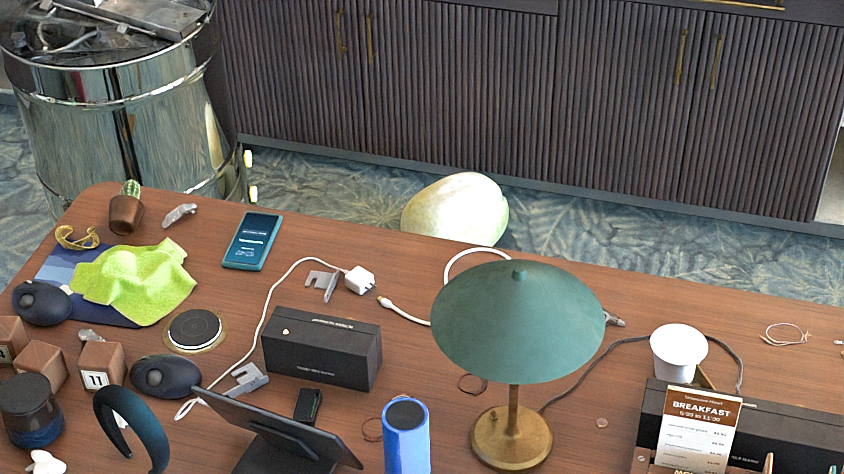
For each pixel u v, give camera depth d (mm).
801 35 3088
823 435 1766
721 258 3520
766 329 2061
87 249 2264
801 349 2023
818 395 1944
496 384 1982
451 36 3405
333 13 3472
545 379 1608
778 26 3090
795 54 3128
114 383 1968
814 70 3143
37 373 1895
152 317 2120
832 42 3077
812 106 3215
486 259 2219
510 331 1616
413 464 1778
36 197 3832
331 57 3580
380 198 3779
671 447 1759
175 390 1962
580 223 3659
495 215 3419
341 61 3583
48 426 1881
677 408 1699
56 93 2694
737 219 3630
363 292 2153
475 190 3407
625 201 3710
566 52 3328
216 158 2987
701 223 3643
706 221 3650
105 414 1844
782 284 3428
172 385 1961
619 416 1923
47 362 1952
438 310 1702
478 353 1624
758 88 3227
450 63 3468
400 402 1773
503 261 1722
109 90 2680
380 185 3830
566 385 1976
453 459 1866
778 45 3127
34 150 2921
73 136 2771
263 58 3660
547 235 3621
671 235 3605
